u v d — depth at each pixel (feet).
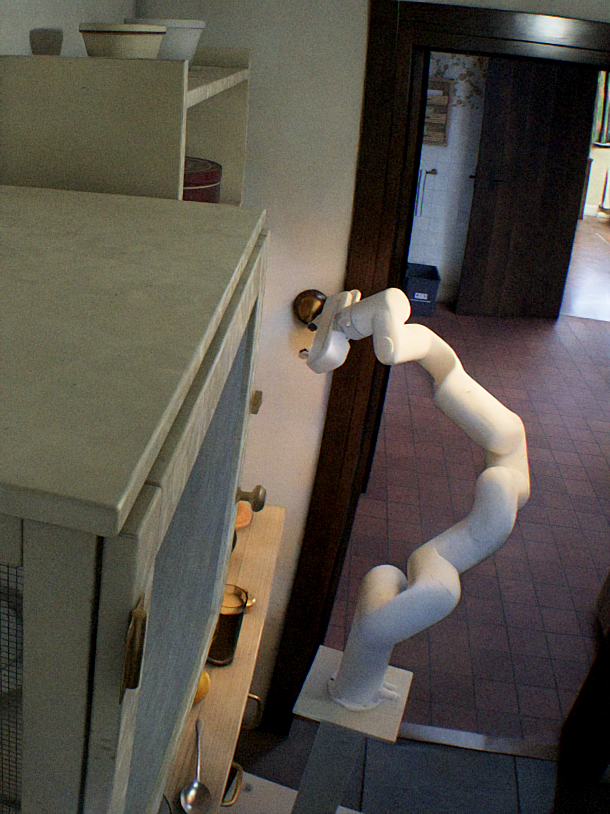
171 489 1.424
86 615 1.279
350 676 4.817
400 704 4.810
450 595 4.137
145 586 1.323
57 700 1.372
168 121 3.155
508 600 8.691
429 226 18.612
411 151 5.856
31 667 1.368
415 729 7.023
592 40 4.434
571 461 11.595
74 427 1.383
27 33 3.847
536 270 17.427
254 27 5.379
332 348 5.233
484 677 7.567
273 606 6.810
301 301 5.805
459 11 4.751
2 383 1.552
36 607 1.315
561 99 15.990
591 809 5.730
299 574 6.568
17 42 3.748
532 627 8.185
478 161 16.859
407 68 5.018
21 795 1.511
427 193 18.386
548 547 9.576
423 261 18.937
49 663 1.348
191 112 5.376
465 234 18.295
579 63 4.883
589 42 4.447
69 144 3.351
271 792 6.501
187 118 5.400
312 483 6.302
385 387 10.550
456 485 11.226
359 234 5.517
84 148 3.331
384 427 13.062
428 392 14.255
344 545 7.134
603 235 25.759
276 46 5.362
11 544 1.294
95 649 1.344
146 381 1.552
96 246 2.454
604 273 21.372
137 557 1.212
